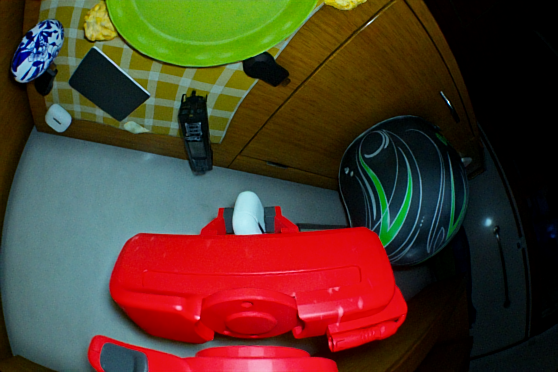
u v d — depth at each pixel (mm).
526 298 527
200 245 149
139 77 226
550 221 1234
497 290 768
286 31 192
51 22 77
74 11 100
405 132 330
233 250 147
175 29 179
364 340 100
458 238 1012
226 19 184
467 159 570
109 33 141
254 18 189
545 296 552
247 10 179
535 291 473
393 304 119
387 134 352
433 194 273
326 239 158
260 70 249
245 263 138
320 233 164
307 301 113
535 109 990
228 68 251
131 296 95
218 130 354
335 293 118
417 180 287
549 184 1317
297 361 66
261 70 249
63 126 219
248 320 110
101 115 257
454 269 809
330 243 154
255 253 146
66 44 130
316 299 114
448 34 800
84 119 249
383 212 322
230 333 126
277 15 188
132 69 211
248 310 108
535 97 881
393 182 312
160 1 142
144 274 123
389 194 314
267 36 202
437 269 858
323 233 164
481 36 724
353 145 426
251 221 185
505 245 811
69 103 210
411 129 329
